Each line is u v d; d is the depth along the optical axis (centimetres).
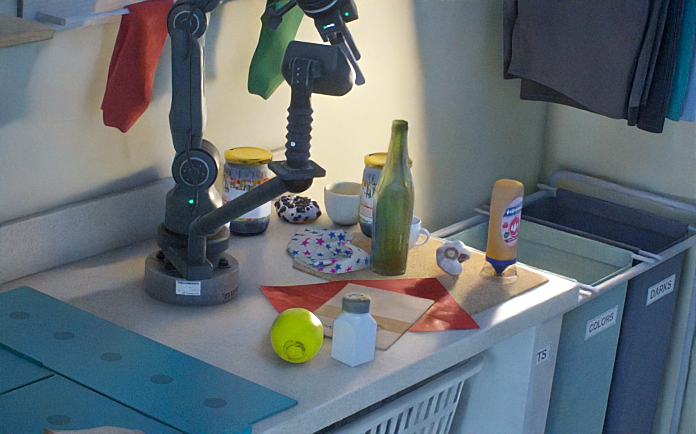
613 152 359.6
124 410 203.6
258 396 210.9
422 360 228.2
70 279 247.7
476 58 338.5
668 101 317.7
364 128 312.7
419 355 229.1
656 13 301.5
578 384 315.1
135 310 237.6
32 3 234.4
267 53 271.0
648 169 354.7
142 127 262.8
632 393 339.5
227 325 234.7
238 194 270.3
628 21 305.7
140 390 209.8
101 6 246.0
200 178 237.6
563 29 318.9
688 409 360.7
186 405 206.5
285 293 248.6
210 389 211.8
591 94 316.0
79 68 247.9
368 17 304.5
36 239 247.1
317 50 200.9
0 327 226.1
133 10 243.4
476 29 335.6
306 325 220.7
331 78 201.2
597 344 317.2
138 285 247.5
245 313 239.7
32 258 247.4
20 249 244.8
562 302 258.4
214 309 240.3
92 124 253.4
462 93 337.6
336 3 231.5
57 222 249.8
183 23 229.8
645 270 319.1
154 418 202.6
